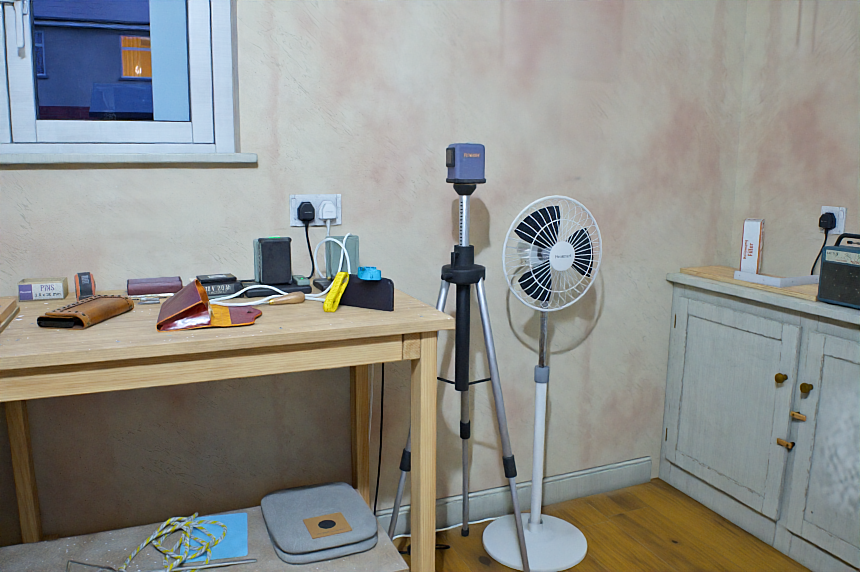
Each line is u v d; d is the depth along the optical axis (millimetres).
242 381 1888
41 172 1612
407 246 2016
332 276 1719
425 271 2051
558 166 2173
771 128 2318
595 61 2165
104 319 1352
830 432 1853
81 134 1768
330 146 1879
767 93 2322
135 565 1557
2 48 1650
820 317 1883
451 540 2129
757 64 2352
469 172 1692
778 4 2250
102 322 1348
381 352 1386
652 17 2223
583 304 2298
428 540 1502
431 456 1470
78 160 1609
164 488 1850
